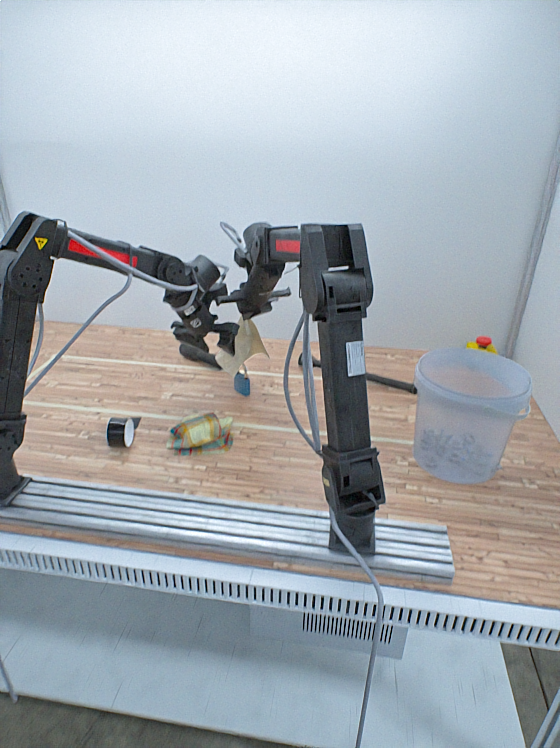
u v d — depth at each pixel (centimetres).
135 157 131.4
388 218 128.6
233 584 72.3
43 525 79.1
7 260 70.5
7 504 80.0
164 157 130.2
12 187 140.5
